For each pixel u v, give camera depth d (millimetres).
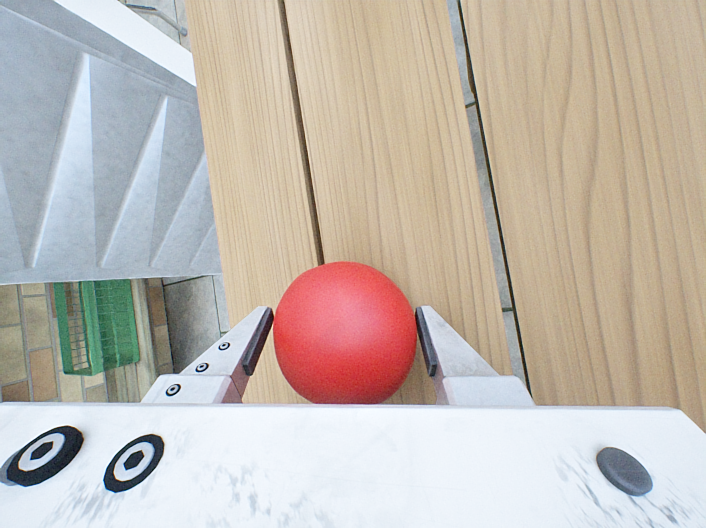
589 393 92
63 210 564
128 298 1081
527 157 97
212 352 83
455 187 109
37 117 447
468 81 757
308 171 149
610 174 87
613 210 87
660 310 83
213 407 50
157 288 1505
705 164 78
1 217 506
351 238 132
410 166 117
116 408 50
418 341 119
